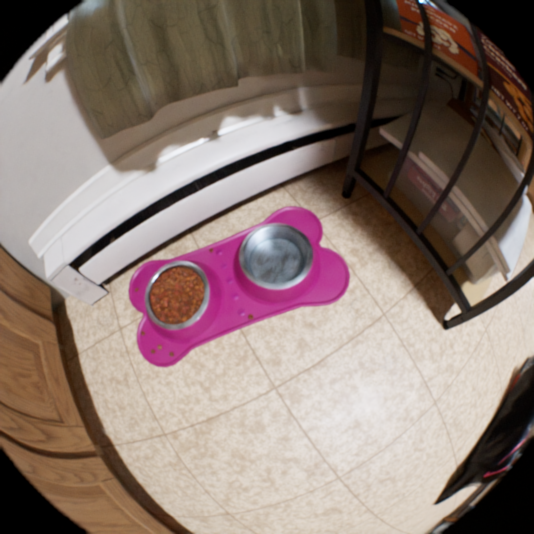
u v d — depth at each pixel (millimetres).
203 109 338
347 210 522
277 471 295
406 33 109
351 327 408
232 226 524
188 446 324
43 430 107
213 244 500
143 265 493
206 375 389
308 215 518
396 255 463
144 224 388
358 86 412
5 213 176
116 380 384
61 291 446
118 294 472
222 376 388
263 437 331
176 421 348
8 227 203
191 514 221
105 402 358
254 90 349
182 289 427
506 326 331
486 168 223
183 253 504
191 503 245
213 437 334
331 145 466
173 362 396
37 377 189
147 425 341
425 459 241
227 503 252
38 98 86
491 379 281
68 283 354
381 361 373
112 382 381
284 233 477
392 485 227
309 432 329
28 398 124
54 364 266
